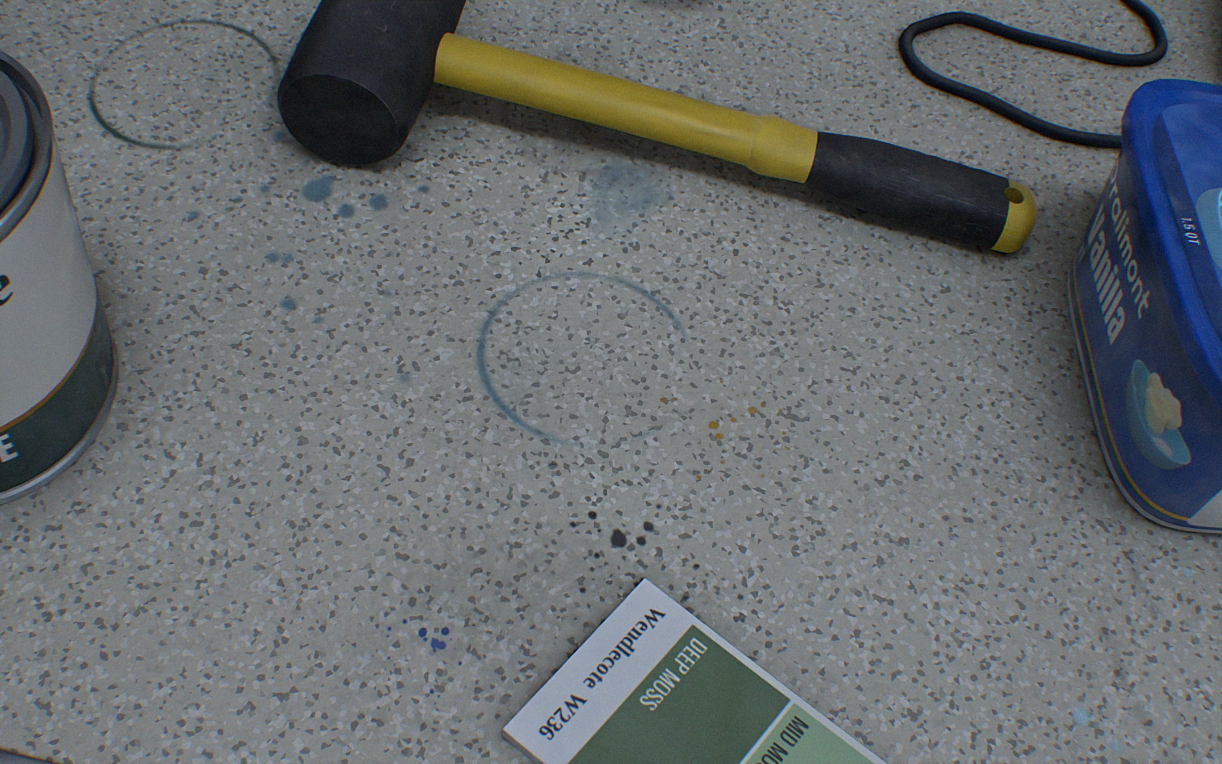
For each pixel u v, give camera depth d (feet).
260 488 1.458
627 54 1.955
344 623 1.377
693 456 1.553
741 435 1.578
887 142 1.912
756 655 1.413
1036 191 1.894
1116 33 2.161
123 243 1.637
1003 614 1.476
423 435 1.525
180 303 1.593
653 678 1.359
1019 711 1.406
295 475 1.474
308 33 1.677
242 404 1.519
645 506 1.506
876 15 2.090
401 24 1.680
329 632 1.369
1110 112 2.029
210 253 1.643
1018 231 1.753
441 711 1.334
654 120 1.751
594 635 1.380
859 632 1.443
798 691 1.393
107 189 1.686
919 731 1.380
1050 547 1.536
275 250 1.658
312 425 1.515
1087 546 1.543
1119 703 1.423
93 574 1.370
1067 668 1.443
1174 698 1.434
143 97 1.792
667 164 1.828
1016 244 1.767
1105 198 1.653
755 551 1.488
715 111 1.766
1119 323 1.577
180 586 1.376
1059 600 1.494
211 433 1.491
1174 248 1.429
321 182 1.732
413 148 1.790
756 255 1.749
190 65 1.839
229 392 1.527
